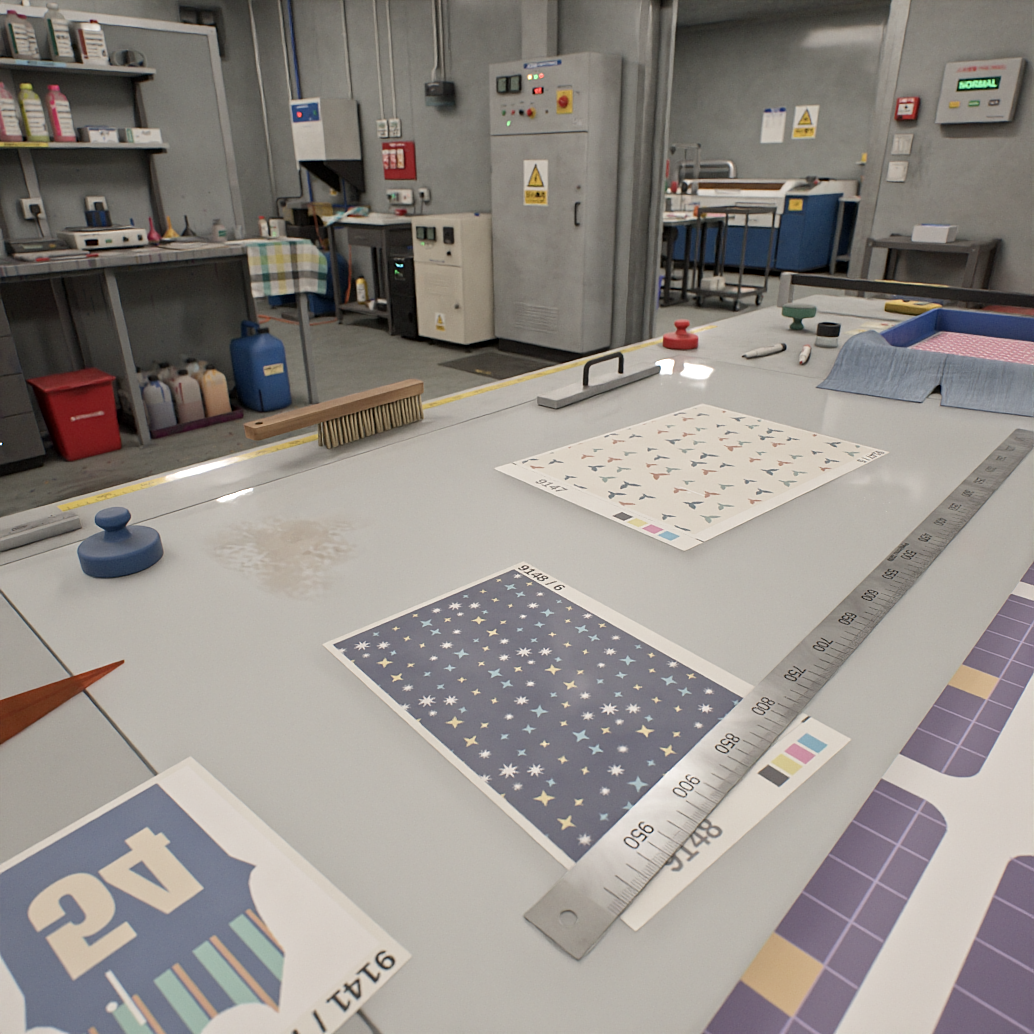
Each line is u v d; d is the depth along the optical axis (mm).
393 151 6050
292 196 7245
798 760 478
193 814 443
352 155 6276
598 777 467
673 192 7104
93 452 3564
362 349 5602
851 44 8779
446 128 5622
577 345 4967
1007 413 1126
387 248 5781
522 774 470
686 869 405
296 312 6889
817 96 9199
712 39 9848
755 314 1889
